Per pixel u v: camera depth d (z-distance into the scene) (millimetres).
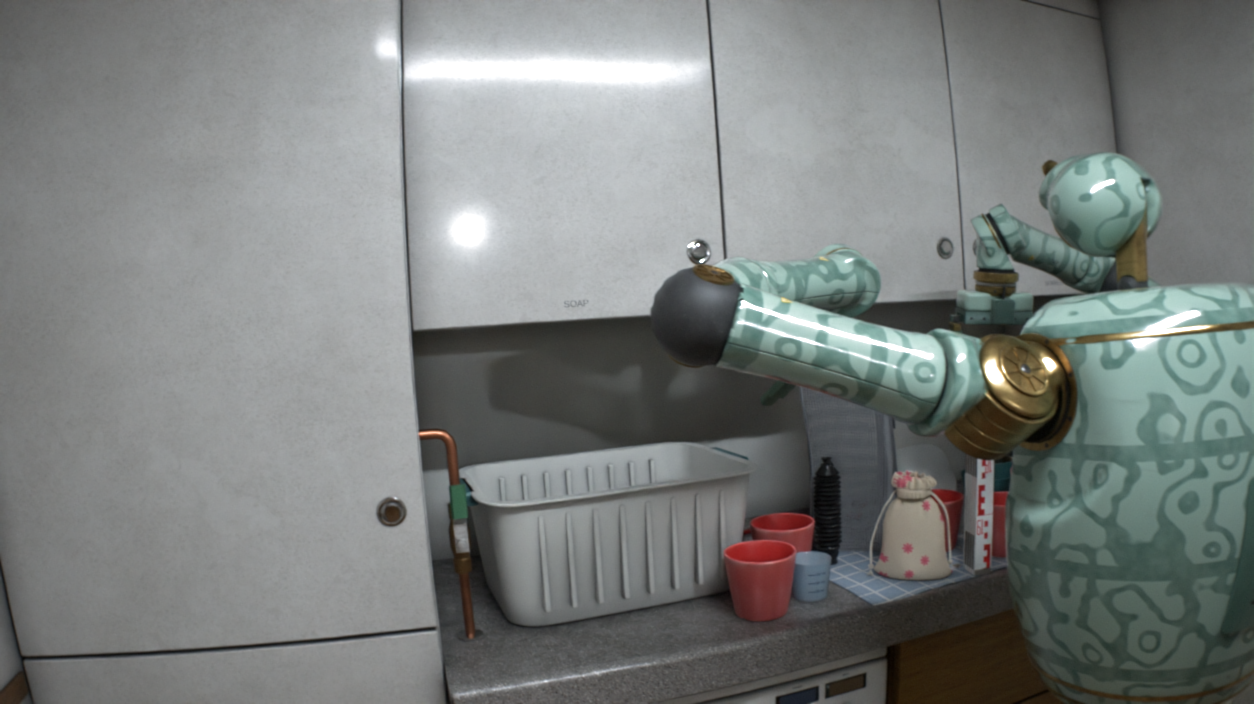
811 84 1206
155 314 850
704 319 685
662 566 1162
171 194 849
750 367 711
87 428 829
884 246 1259
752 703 1013
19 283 794
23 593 804
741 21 1166
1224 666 643
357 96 911
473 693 869
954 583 1153
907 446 1753
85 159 812
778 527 1306
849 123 1230
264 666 904
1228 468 609
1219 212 1219
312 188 901
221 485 883
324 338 915
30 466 806
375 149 922
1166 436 632
